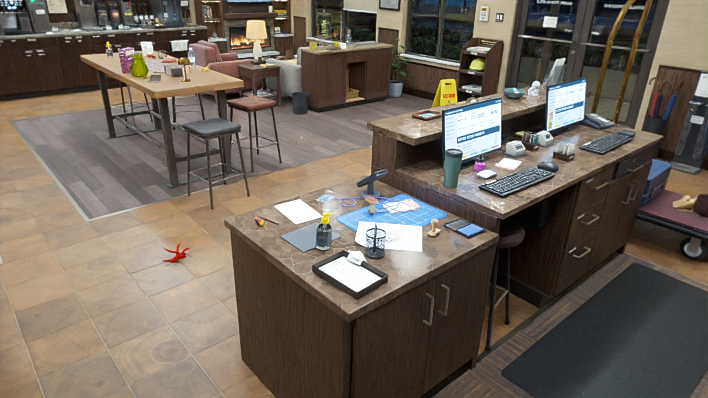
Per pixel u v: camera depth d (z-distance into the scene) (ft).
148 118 21.261
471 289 7.002
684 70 16.765
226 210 13.297
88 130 19.498
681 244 11.563
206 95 25.411
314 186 14.933
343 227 7.032
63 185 14.556
